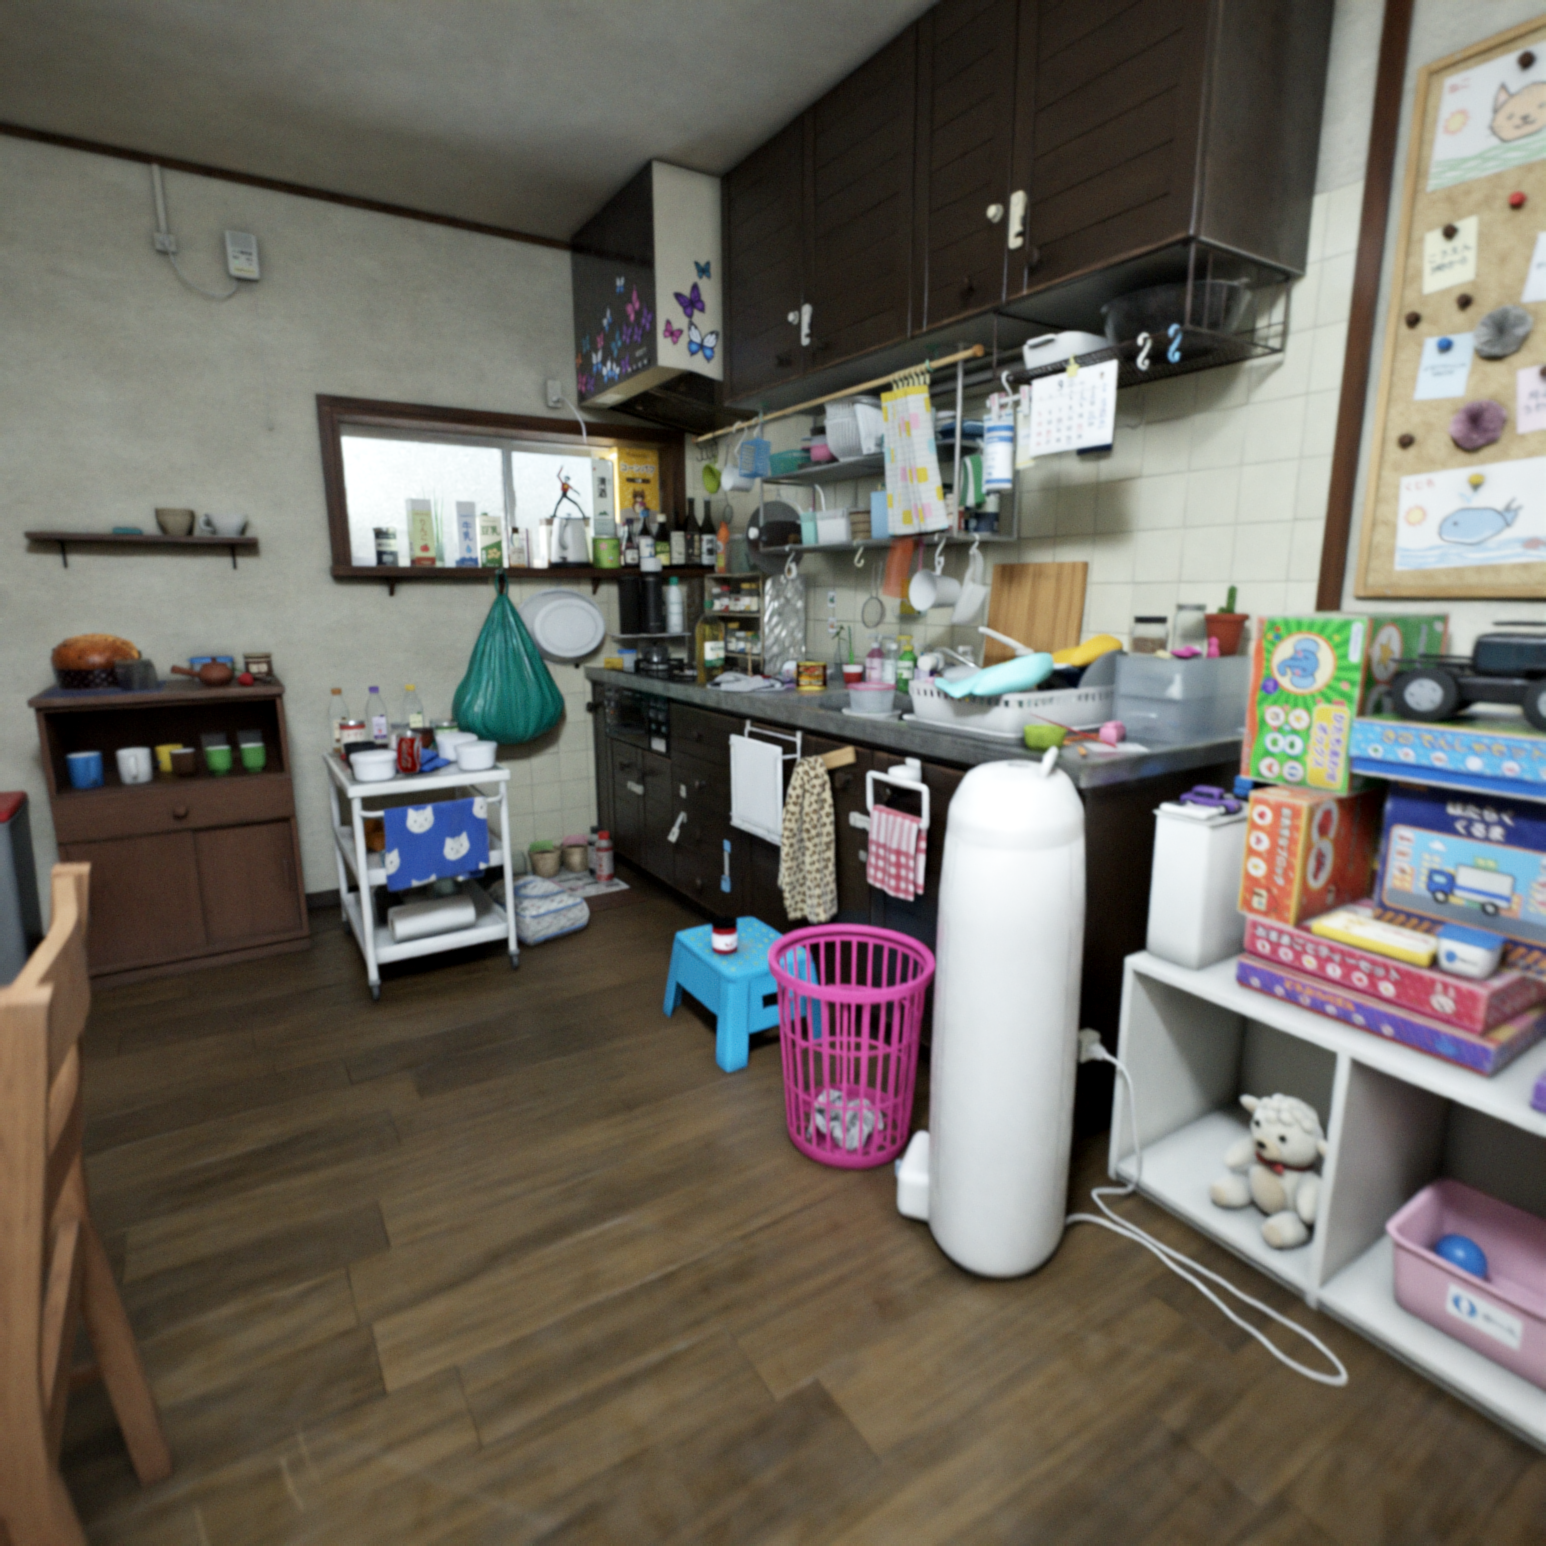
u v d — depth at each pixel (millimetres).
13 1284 694
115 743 2788
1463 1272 1261
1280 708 1504
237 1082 2057
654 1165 1754
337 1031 2294
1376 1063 1280
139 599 2771
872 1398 1246
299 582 2997
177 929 2612
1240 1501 1104
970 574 2283
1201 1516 1086
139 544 2748
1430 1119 1529
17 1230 690
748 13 1976
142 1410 1111
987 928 1340
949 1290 1438
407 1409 1232
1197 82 1473
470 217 3048
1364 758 1357
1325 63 1624
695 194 2724
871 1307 1404
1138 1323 1372
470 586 3298
